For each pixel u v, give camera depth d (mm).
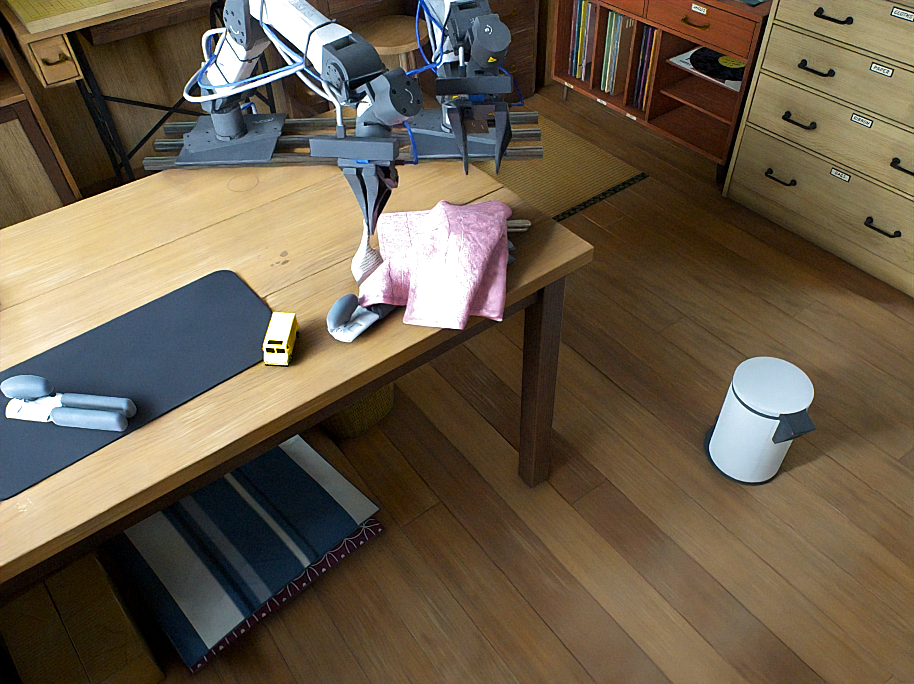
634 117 2796
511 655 1479
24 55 2131
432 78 3137
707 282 2269
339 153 1023
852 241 2257
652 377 1998
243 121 1509
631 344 2091
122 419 987
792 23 2100
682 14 2410
